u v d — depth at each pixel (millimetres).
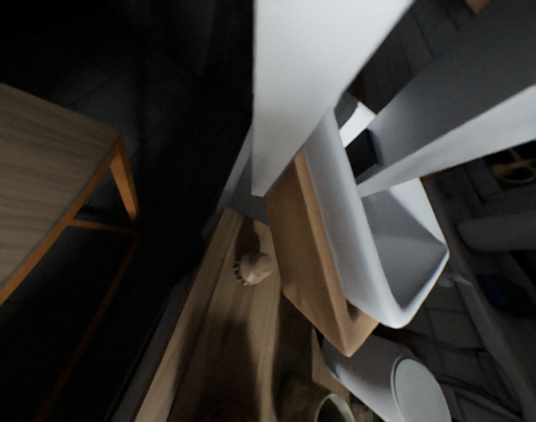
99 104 1303
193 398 293
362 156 63
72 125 354
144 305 998
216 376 313
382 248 101
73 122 357
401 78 1032
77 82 1297
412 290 63
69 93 1247
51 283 894
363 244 53
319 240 59
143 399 272
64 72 1286
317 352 412
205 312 339
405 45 1140
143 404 269
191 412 287
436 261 93
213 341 328
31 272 885
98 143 361
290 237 73
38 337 833
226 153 1666
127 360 907
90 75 1356
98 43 1485
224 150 1668
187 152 1476
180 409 283
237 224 437
